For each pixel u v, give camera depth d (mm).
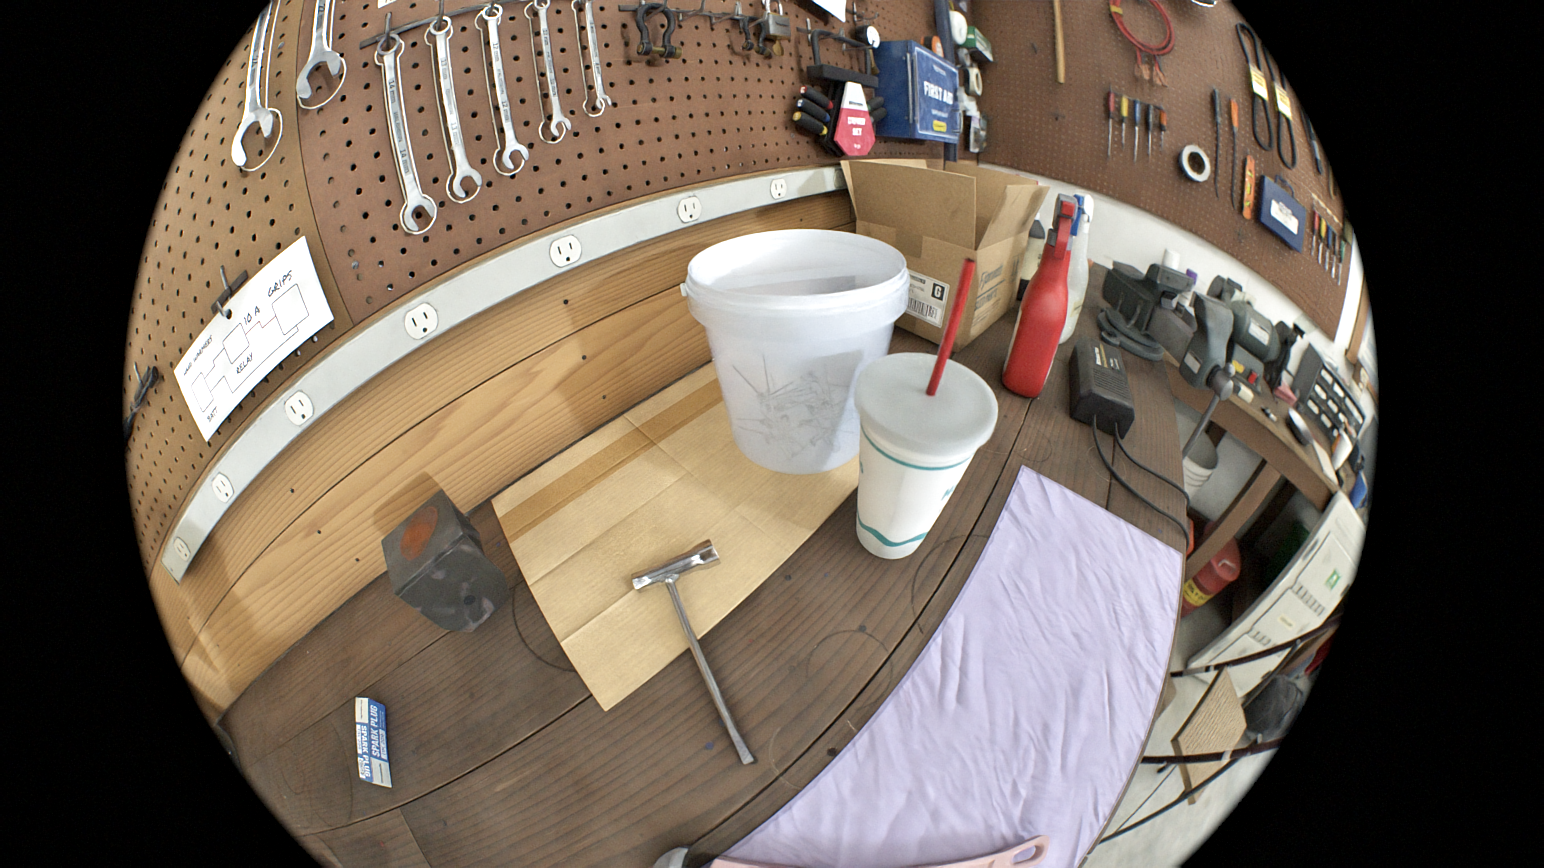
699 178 438
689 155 412
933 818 135
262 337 133
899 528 275
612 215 359
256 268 113
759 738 208
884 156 691
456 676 229
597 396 474
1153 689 136
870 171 494
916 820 137
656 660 257
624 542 349
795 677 244
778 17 346
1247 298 464
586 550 342
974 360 537
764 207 537
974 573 286
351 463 255
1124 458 343
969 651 233
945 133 657
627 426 484
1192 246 609
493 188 278
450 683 222
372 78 126
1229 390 277
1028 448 388
